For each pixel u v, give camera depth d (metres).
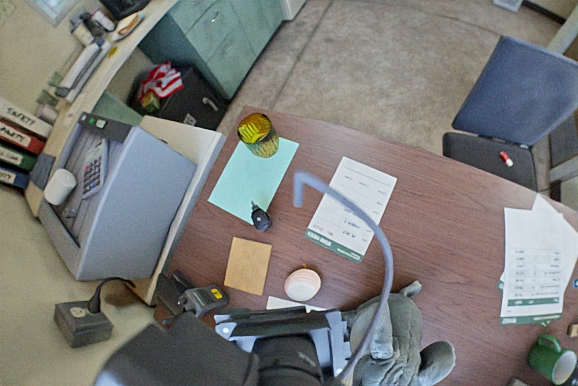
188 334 0.084
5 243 0.336
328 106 1.434
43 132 0.645
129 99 1.274
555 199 0.867
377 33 1.560
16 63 0.533
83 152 0.498
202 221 0.554
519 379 0.268
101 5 0.807
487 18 1.404
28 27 0.509
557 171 0.876
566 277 0.303
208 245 0.531
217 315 0.178
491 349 0.318
